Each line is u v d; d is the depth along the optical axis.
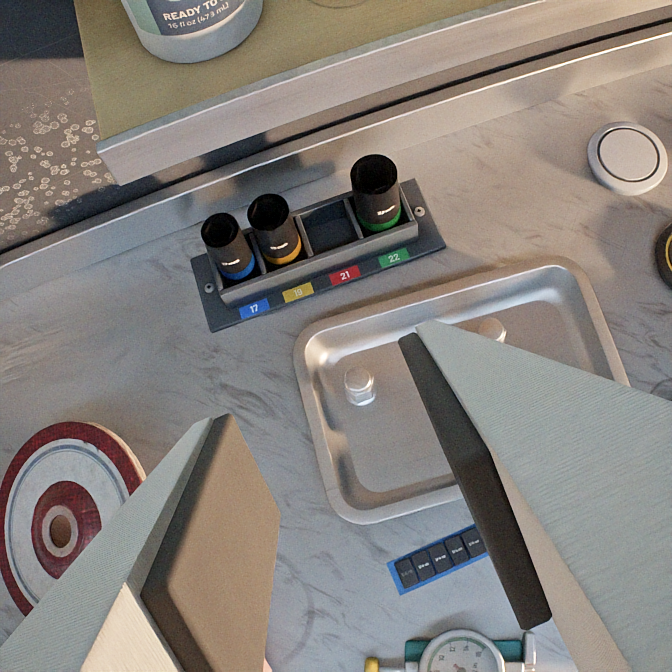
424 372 0.057
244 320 0.564
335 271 0.566
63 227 0.568
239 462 0.067
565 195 0.571
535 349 0.532
